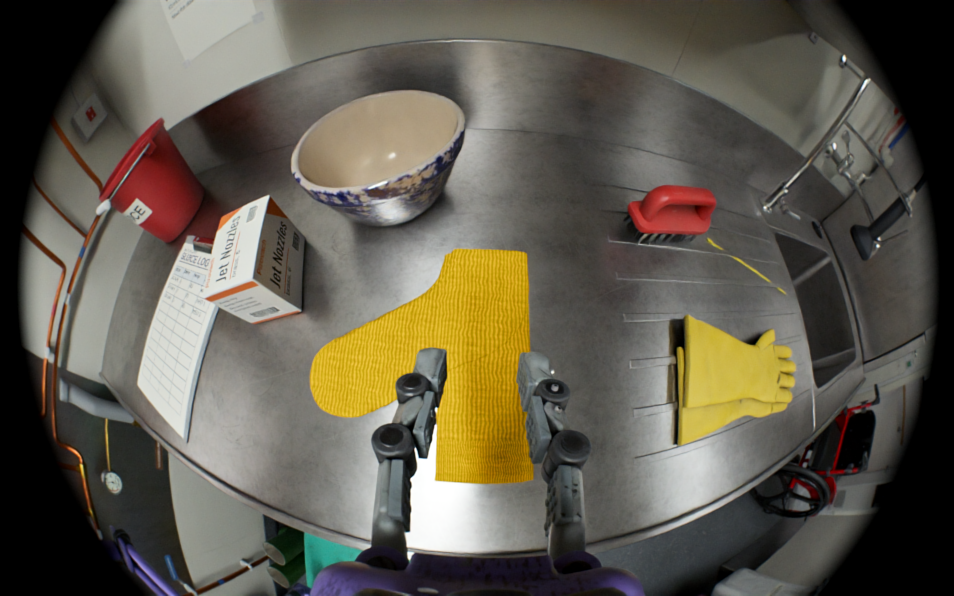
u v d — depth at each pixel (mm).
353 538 166
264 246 214
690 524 719
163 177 235
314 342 257
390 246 309
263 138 380
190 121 277
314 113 356
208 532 331
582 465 65
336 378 235
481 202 339
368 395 230
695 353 237
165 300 260
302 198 346
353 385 233
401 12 230
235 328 257
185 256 298
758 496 650
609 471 205
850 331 254
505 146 393
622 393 240
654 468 202
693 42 206
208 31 144
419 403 84
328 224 324
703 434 208
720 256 318
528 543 175
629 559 683
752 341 258
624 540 163
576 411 234
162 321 244
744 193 398
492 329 255
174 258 302
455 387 237
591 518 184
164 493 243
